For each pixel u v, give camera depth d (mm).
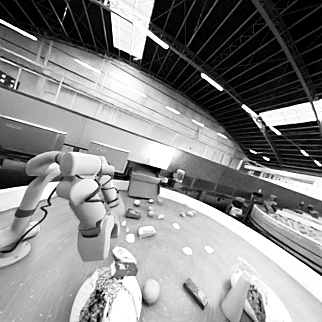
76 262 472
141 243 668
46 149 1040
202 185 2071
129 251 594
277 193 3163
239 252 862
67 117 1177
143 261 563
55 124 1154
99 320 295
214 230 1074
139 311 348
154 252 634
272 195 2918
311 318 537
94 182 280
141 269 523
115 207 600
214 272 624
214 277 594
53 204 766
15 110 1033
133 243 651
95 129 1288
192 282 517
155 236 760
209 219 1283
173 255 653
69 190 236
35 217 624
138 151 1516
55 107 1127
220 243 901
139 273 503
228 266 695
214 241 904
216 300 490
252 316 453
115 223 356
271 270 775
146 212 1024
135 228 777
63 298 362
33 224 453
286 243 1539
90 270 459
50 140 1037
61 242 534
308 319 528
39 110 1090
